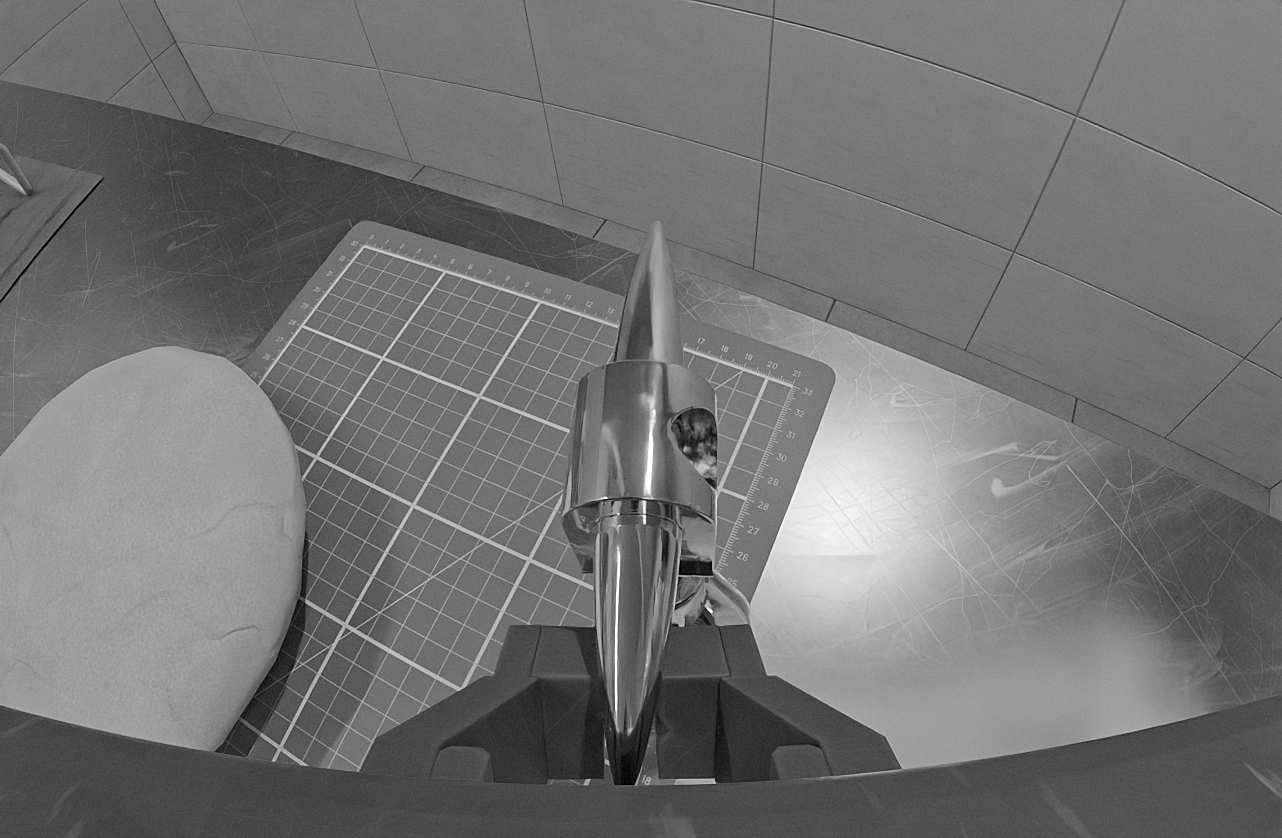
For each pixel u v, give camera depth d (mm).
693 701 93
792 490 251
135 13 1444
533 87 1265
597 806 56
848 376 278
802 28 929
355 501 254
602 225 1507
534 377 278
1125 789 53
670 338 108
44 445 216
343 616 233
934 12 814
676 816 54
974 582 236
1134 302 1020
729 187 1271
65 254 342
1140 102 759
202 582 194
